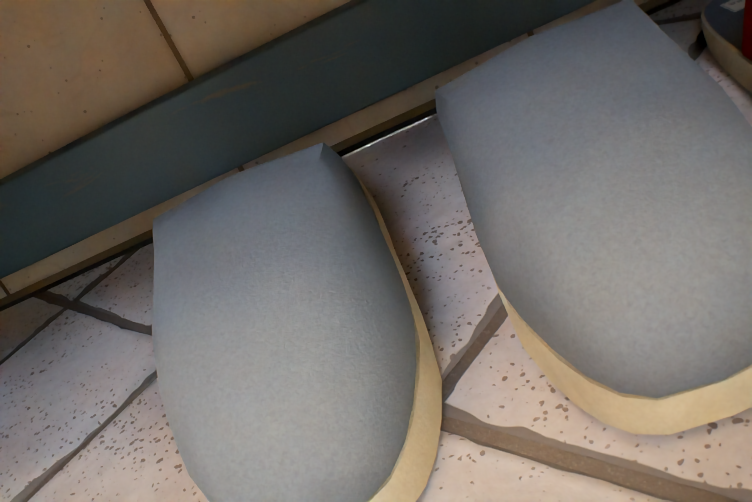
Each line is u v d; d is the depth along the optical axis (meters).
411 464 0.222
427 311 0.312
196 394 0.223
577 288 0.193
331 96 0.462
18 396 0.430
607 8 0.271
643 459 0.204
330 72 0.455
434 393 0.252
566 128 0.223
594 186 0.204
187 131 0.476
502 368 0.262
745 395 0.187
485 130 0.246
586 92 0.229
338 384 0.208
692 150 0.197
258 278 0.243
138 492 0.302
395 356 0.229
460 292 0.312
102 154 0.485
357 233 0.259
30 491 0.344
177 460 0.308
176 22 0.476
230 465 0.209
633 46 0.236
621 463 0.209
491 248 0.238
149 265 0.504
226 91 0.463
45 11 0.477
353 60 0.451
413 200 0.401
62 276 0.564
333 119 0.468
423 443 0.230
